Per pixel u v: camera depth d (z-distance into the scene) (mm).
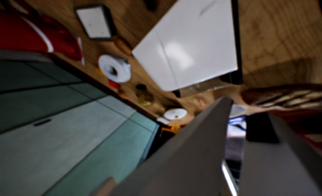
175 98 394
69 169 814
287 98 178
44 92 1118
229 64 151
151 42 164
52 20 271
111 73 353
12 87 976
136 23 220
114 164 1072
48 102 1074
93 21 230
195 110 416
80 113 1200
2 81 958
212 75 175
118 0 197
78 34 298
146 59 195
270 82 226
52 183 711
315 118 830
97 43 301
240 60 142
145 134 1706
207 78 184
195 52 153
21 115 865
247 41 182
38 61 1379
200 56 156
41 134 850
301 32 152
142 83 385
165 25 137
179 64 179
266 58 193
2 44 211
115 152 1167
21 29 221
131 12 206
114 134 1322
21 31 222
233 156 2327
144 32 229
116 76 344
